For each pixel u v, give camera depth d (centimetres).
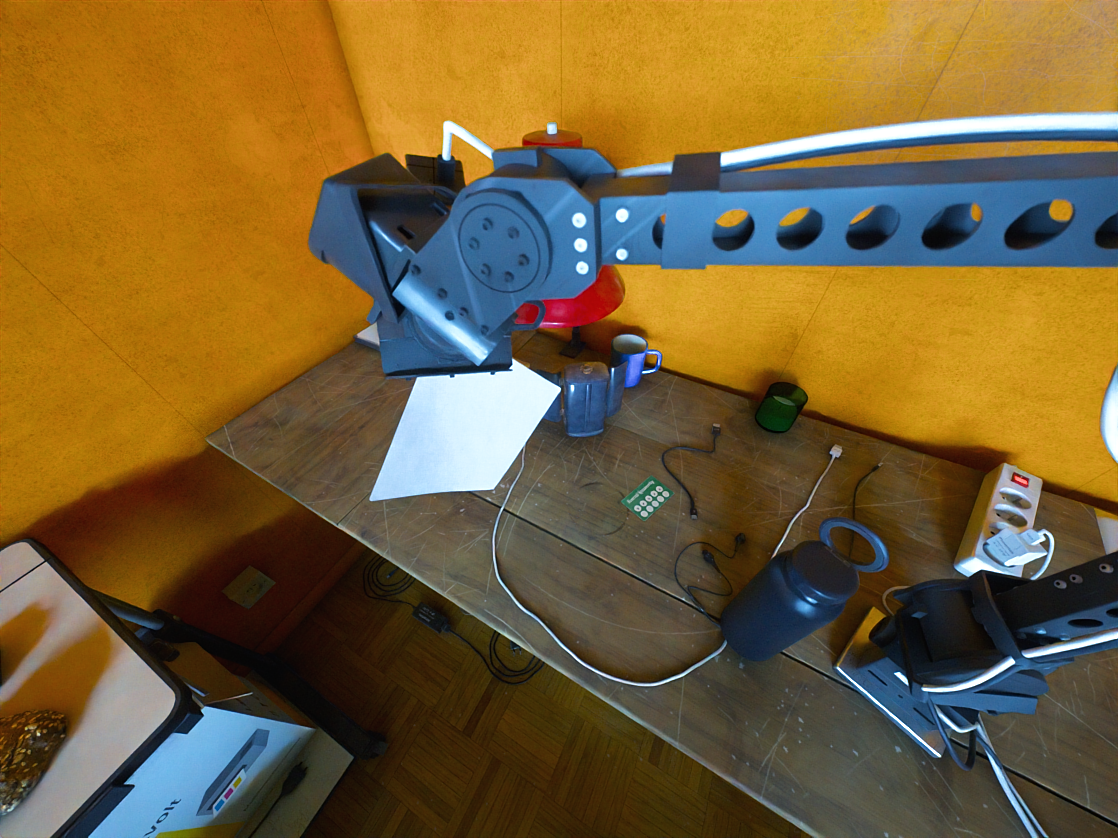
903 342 67.6
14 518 62.3
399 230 23.0
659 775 97.7
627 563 60.6
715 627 54.2
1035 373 61.8
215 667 76.7
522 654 116.6
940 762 44.2
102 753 42.7
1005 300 57.8
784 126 56.7
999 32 43.4
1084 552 60.7
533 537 63.9
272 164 76.7
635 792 95.6
